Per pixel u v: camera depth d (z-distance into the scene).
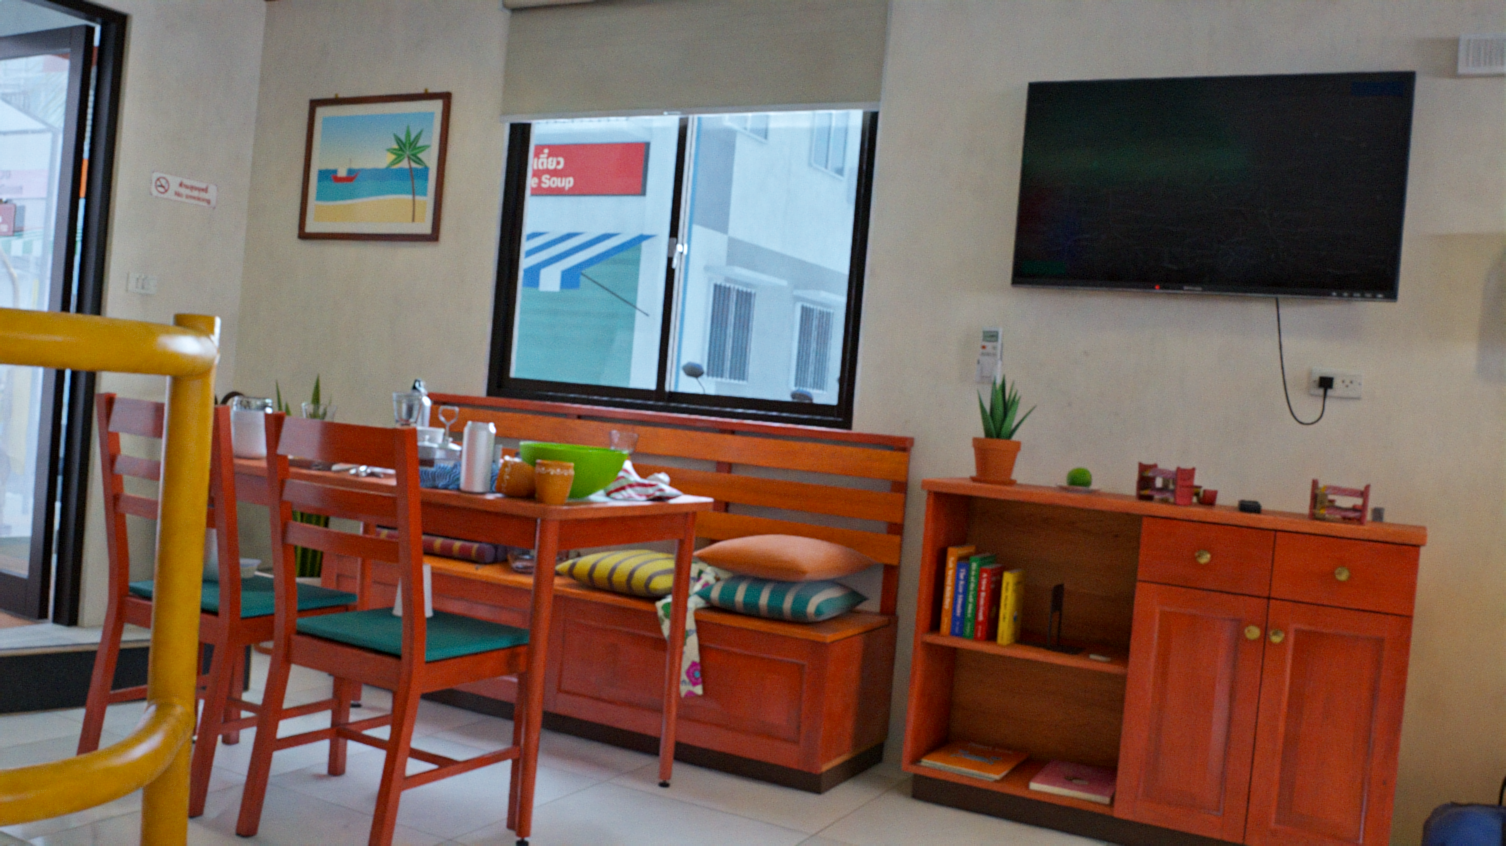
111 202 4.542
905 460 3.687
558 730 3.758
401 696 2.553
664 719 3.312
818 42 3.883
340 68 4.829
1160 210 3.341
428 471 2.957
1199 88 3.302
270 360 4.959
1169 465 3.395
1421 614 3.105
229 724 2.846
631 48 4.196
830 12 3.870
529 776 2.786
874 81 3.795
